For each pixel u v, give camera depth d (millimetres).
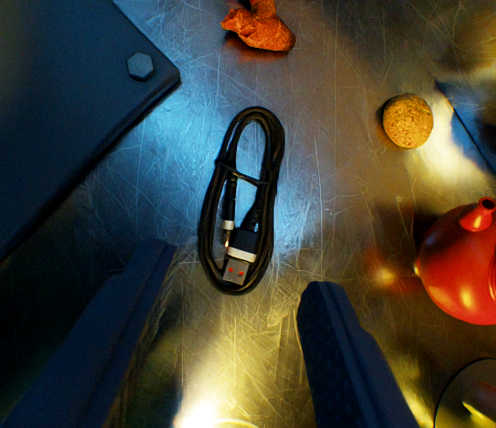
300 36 160
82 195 143
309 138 167
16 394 143
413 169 185
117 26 128
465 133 193
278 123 156
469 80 165
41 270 141
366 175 177
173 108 149
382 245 184
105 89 130
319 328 73
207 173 156
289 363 177
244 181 161
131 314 52
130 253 151
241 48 154
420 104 166
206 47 150
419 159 185
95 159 143
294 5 158
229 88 155
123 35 129
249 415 175
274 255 168
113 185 146
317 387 65
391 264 187
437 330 203
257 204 158
